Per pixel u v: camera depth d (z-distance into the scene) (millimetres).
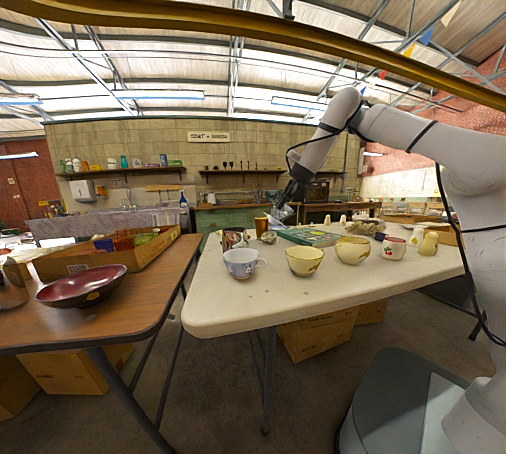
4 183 6185
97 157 2036
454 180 234
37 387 578
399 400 376
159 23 934
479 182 203
